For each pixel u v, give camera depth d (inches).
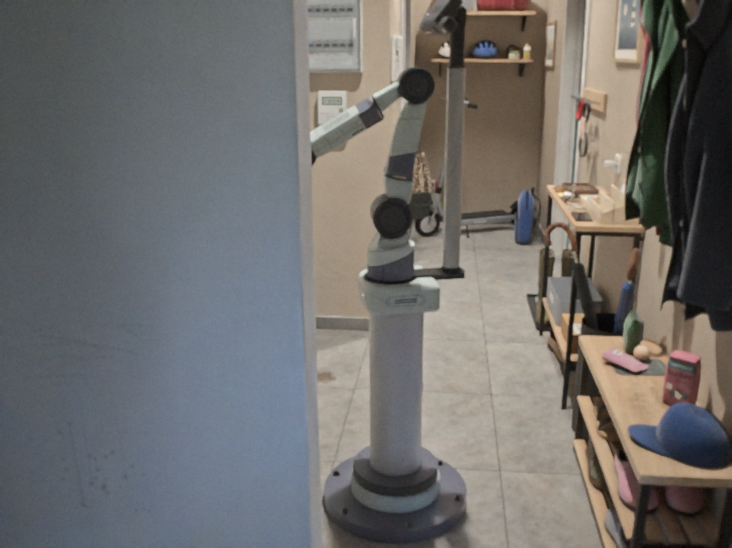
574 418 110.33
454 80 79.44
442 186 244.59
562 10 193.13
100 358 53.80
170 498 56.88
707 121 65.57
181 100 47.28
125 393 54.45
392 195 81.10
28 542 60.05
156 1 45.55
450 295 173.90
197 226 49.77
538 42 227.32
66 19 46.53
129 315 52.43
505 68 230.85
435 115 237.84
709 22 63.46
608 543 82.08
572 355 118.28
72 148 49.13
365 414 117.33
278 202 48.60
